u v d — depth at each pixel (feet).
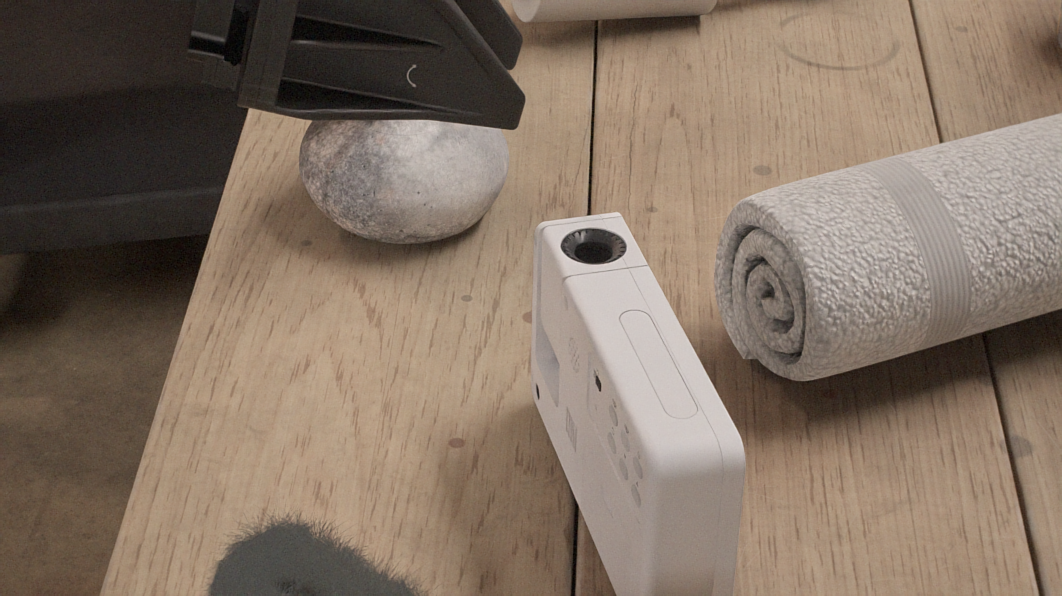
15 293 7.543
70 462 6.782
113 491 6.670
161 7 7.983
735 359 2.808
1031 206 2.691
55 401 7.039
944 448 2.663
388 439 2.657
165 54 7.686
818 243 2.590
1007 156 2.730
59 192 6.917
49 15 7.916
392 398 2.726
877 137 3.286
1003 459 2.647
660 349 2.341
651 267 2.982
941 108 3.365
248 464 2.612
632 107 3.349
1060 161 2.737
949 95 3.399
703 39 3.539
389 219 2.924
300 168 3.002
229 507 2.546
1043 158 2.736
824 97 3.386
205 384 2.743
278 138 3.251
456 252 3.004
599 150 3.239
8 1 8.002
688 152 3.239
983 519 2.553
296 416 2.692
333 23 1.994
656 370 2.310
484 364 2.789
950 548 2.509
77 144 7.165
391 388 2.743
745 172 3.195
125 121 7.294
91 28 7.838
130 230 6.918
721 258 2.780
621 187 3.153
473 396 2.732
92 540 6.481
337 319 2.866
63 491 6.666
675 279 2.958
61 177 6.992
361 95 2.043
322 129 2.981
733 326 2.789
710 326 2.868
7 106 7.363
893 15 3.622
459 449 2.643
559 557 2.484
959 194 2.674
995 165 2.715
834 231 2.603
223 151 7.144
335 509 2.546
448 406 2.714
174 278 7.638
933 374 2.789
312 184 2.966
